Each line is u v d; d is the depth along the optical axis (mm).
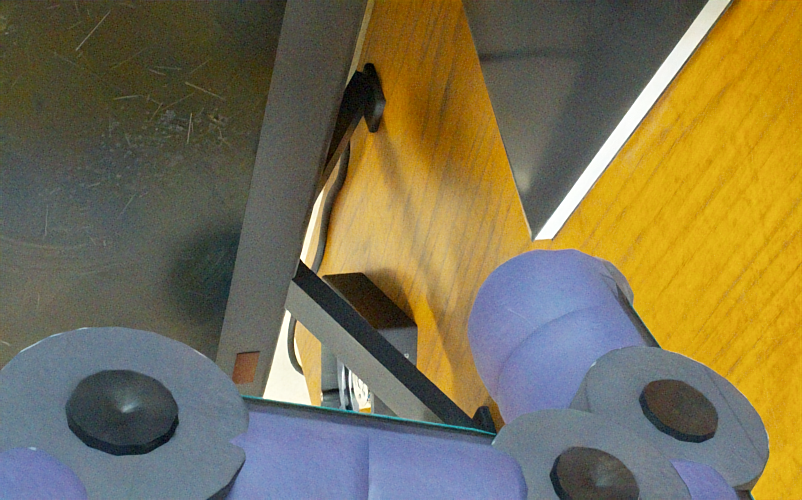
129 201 528
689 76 408
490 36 530
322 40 482
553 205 485
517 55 506
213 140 510
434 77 625
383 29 694
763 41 370
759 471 75
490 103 562
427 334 662
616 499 59
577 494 59
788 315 368
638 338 83
